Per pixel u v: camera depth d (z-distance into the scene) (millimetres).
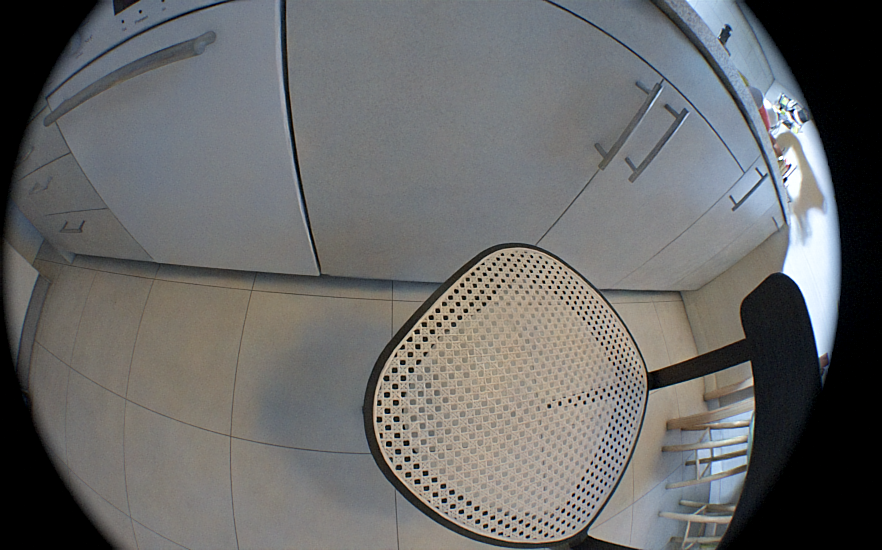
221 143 301
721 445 375
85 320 446
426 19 200
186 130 263
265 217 459
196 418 482
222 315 656
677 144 299
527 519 196
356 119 310
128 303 561
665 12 122
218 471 425
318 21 188
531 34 206
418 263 639
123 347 485
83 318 444
